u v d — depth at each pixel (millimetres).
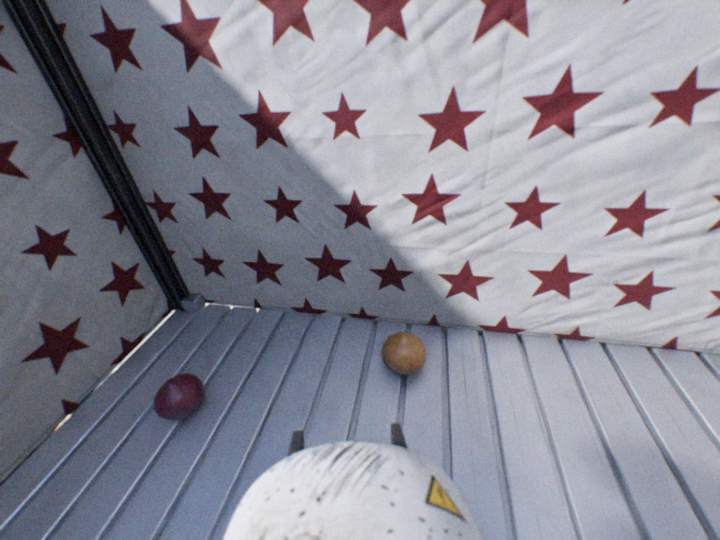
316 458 92
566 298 439
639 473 326
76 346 448
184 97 398
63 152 420
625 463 335
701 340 429
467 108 335
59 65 385
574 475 330
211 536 318
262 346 520
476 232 413
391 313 531
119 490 355
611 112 309
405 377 460
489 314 486
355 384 444
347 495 77
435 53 314
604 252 390
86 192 451
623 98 301
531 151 345
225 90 381
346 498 76
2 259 365
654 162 325
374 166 393
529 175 359
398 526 70
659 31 270
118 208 494
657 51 277
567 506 318
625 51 282
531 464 342
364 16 310
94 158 449
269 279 550
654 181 335
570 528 295
